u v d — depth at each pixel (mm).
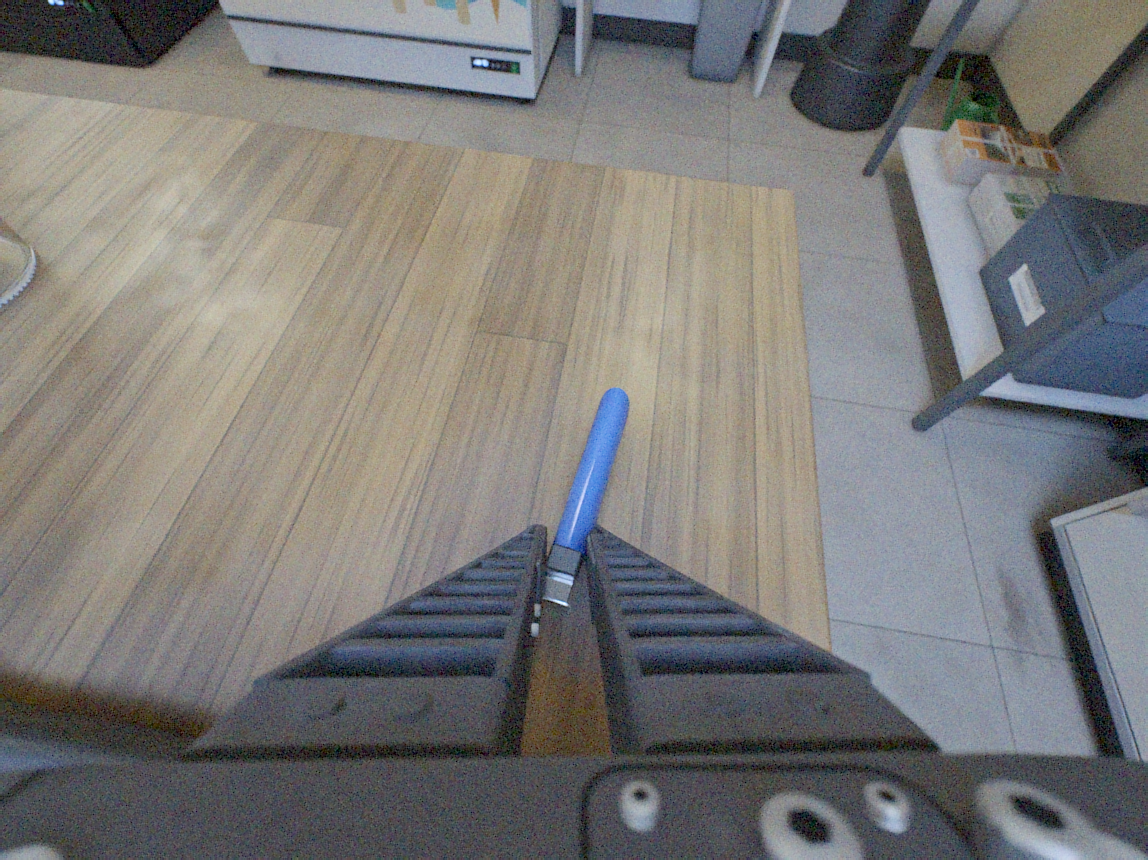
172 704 143
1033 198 1329
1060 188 1494
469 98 1946
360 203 249
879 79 1767
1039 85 1747
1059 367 1064
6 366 196
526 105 1935
